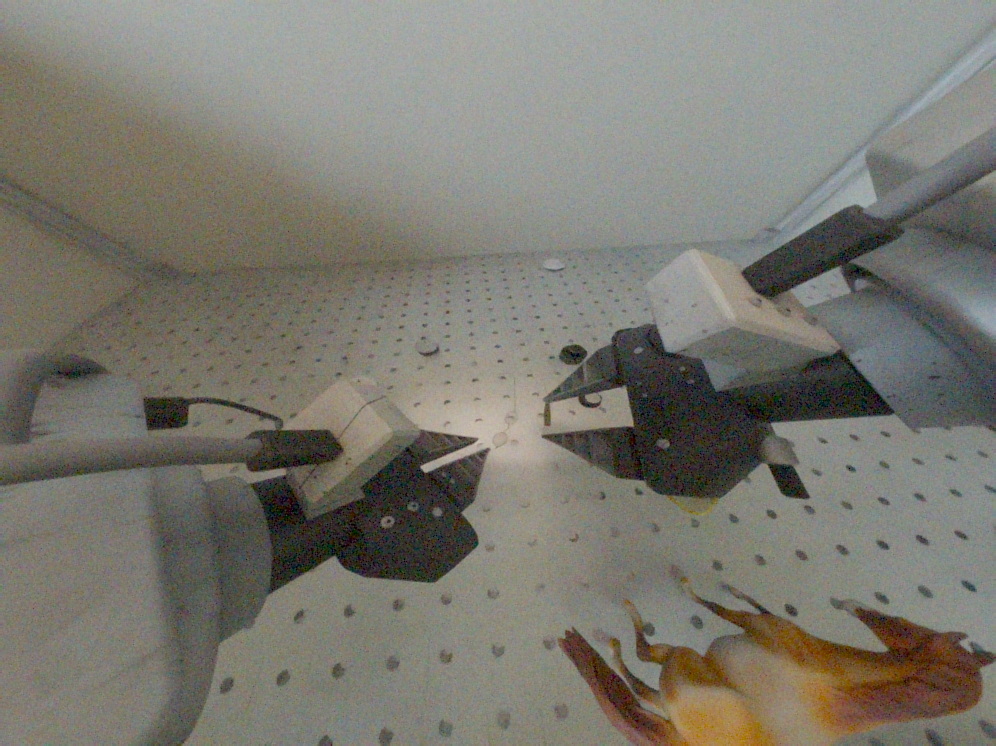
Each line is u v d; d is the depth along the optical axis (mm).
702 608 226
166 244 551
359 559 93
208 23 300
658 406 119
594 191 530
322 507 78
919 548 251
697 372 109
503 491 291
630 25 330
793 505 277
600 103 400
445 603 233
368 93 366
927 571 240
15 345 425
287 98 363
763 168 518
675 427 108
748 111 427
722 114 428
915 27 356
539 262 629
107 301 537
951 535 257
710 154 484
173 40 308
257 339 464
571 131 430
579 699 195
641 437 121
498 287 561
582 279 576
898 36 362
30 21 288
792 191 572
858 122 458
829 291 531
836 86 408
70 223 483
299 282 587
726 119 435
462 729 187
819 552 250
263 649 214
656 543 257
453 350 438
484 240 617
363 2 296
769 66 379
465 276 593
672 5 319
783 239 669
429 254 641
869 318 63
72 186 437
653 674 202
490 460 314
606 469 136
